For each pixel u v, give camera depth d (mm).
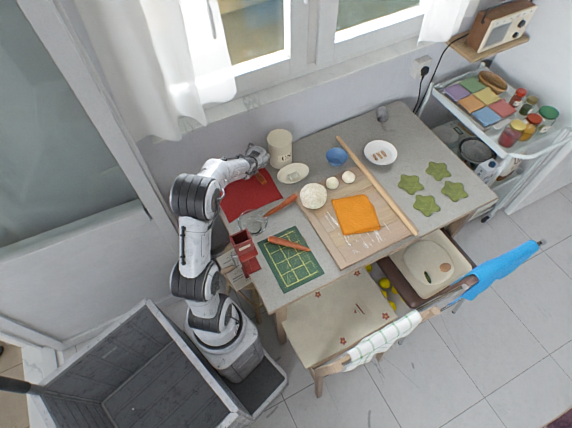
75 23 966
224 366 1323
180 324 2033
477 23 1584
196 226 908
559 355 1911
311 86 1479
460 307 2056
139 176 1214
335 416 1780
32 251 1278
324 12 1307
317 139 1747
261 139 1657
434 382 1853
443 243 1768
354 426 1756
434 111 2181
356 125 1792
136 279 1738
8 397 1851
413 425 1754
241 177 1246
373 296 1633
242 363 1458
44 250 1293
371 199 1534
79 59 848
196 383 1685
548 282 2125
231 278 1699
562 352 1919
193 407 1632
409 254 1736
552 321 2005
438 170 1628
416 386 1844
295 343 1528
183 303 2097
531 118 1591
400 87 1842
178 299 2075
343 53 1500
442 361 1905
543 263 2189
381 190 1534
